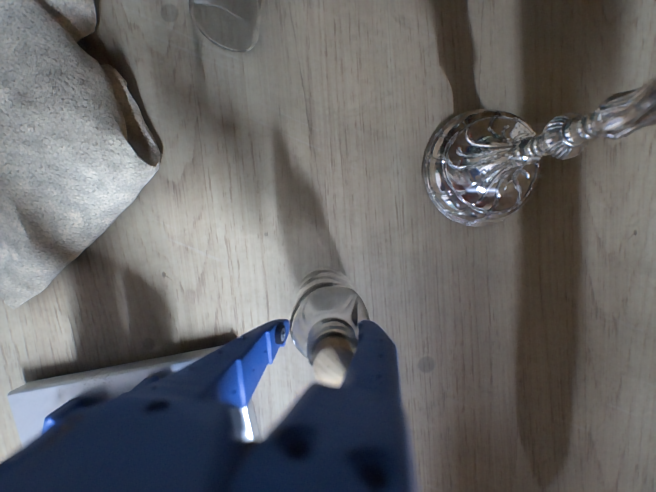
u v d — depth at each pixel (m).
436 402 0.189
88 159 0.135
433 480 0.194
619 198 0.180
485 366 0.188
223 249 0.177
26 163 0.133
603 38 0.170
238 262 0.178
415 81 0.170
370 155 0.174
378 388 0.058
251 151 0.172
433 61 0.169
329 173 0.174
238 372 0.074
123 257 0.176
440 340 0.185
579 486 0.197
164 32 0.165
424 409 0.189
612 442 0.195
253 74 0.168
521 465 0.195
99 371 0.174
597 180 0.178
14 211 0.143
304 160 0.173
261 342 0.089
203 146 0.171
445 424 0.191
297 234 0.177
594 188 0.179
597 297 0.185
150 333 0.180
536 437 0.193
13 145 0.129
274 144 0.172
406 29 0.167
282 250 0.178
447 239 0.179
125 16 0.163
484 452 0.193
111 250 0.175
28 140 0.129
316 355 0.080
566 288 0.184
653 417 0.194
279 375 0.185
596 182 0.178
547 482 0.196
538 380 0.189
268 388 0.185
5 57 0.120
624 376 0.191
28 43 0.121
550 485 0.197
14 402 0.167
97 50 0.165
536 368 0.189
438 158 0.163
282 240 0.177
